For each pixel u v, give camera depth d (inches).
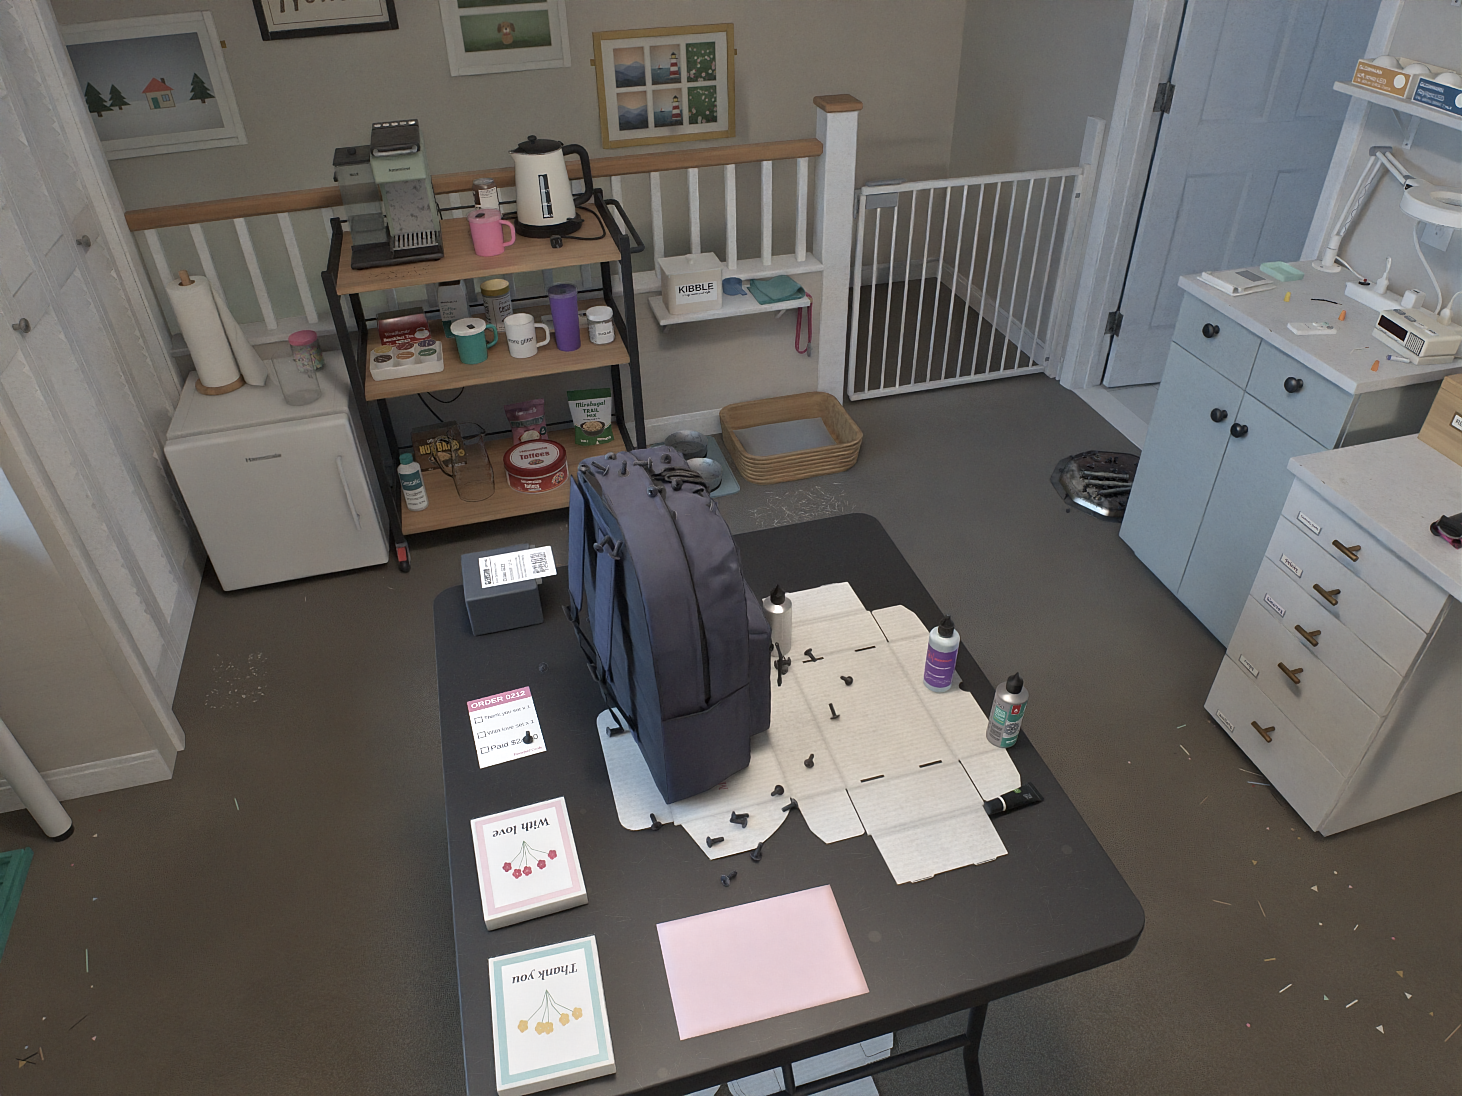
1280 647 79.25
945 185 122.90
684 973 41.92
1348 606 71.56
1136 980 71.28
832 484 124.23
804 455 122.31
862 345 155.83
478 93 139.18
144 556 93.88
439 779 87.21
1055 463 127.66
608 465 44.59
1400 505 68.49
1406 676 67.98
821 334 130.45
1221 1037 67.66
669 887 45.35
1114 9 117.99
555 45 137.93
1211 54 115.52
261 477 99.18
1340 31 116.79
